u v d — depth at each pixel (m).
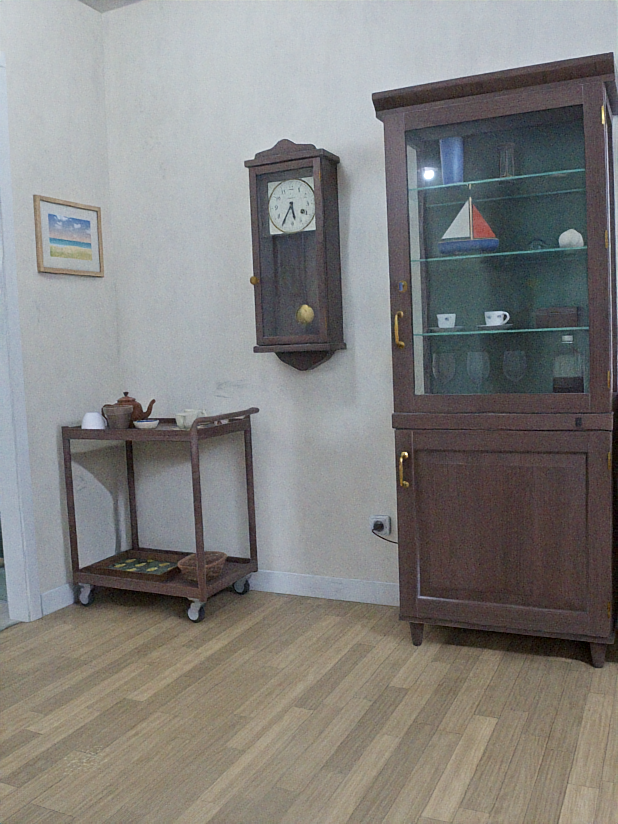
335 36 2.840
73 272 3.119
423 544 2.458
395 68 2.754
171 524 3.376
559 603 2.288
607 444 2.183
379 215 2.835
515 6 2.554
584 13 2.463
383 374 2.887
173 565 3.156
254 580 3.204
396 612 2.874
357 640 2.618
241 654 2.539
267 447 3.131
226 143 3.081
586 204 2.146
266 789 1.742
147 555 3.268
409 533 2.469
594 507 2.215
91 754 1.922
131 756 1.908
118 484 3.408
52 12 3.016
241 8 2.996
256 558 3.140
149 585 2.888
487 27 2.601
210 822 1.622
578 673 2.270
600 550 2.218
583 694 2.133
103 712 2.153
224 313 3.159
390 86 2.769
